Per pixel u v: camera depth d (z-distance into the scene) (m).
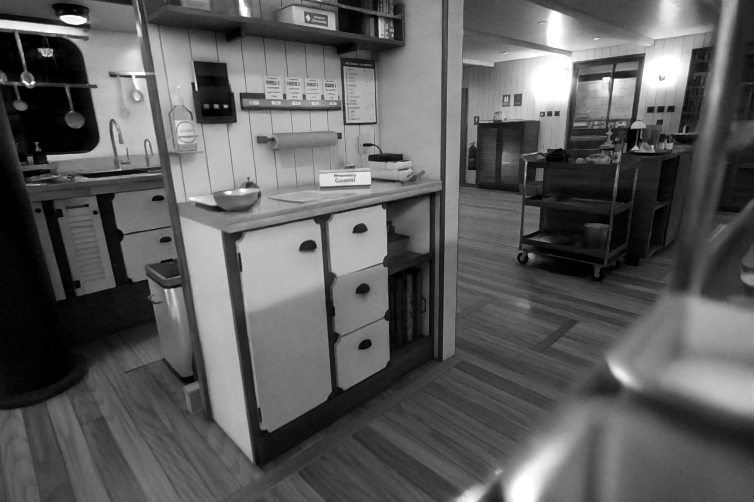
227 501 1.375
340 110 1.924
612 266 3.358
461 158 8.199
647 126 4.574
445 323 2.094
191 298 1.603
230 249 1.291
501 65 7.280
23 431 1.733
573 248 3.174
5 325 1.825
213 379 1.653
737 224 0.783
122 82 2.964
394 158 1.936
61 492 1.431
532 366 2.073
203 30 1.460
